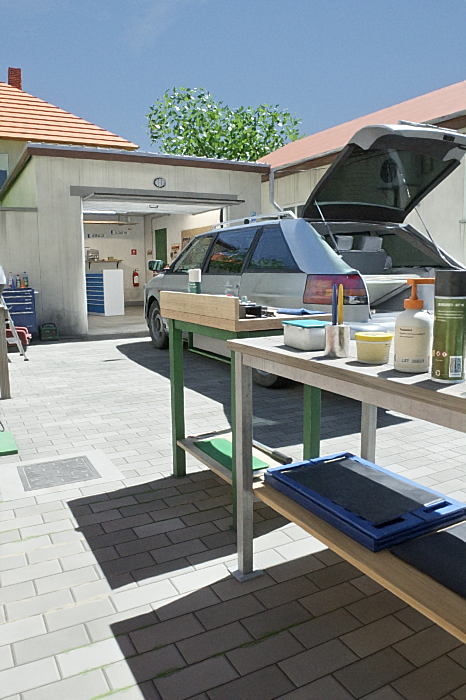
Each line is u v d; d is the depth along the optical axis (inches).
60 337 318.51
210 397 165.36
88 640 55.98
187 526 82.03
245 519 67.22
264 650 54.43
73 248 321.94
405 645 54.62
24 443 122.14
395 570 48.21
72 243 321.29
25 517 84.95
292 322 58.74
